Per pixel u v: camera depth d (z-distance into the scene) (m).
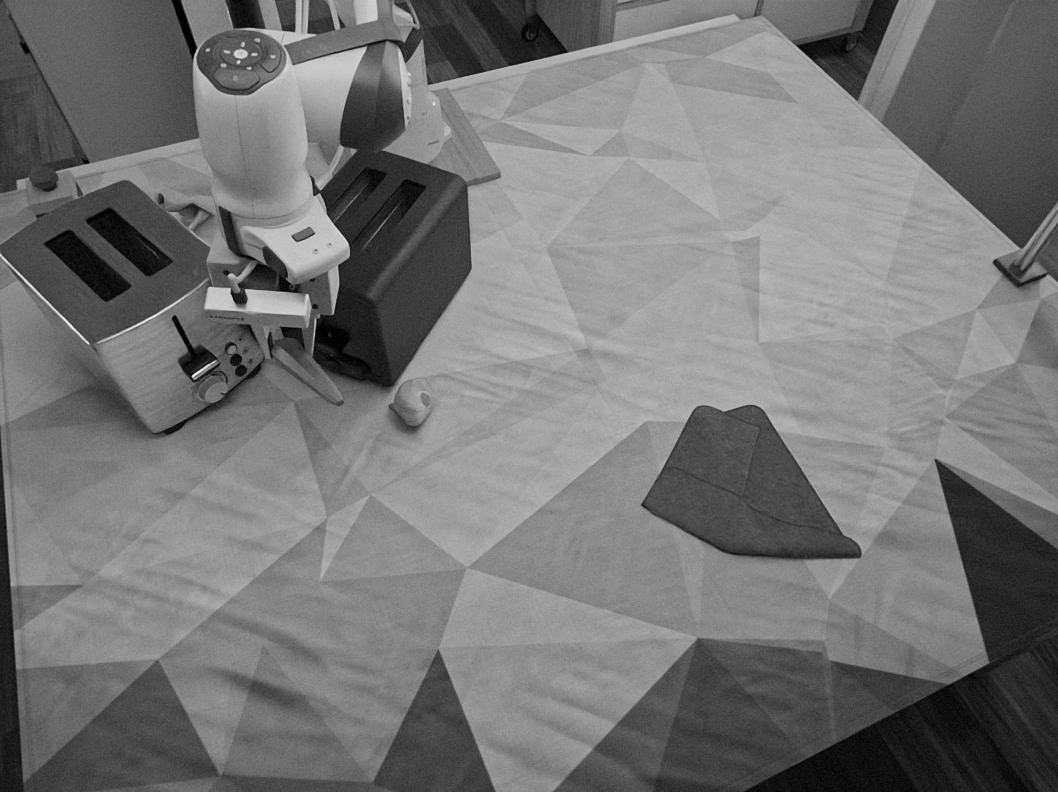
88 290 0.956
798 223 1.355
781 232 1.341
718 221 1.353
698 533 1.007
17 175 2.611
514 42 3.129
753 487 1.052
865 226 1.354
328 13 3.212
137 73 2.199
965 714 1.684
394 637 0.928
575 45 2.798
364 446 1.078
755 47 1.665
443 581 0.969
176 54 2.202
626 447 1.087
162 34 2.148
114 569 0.969
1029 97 1.995
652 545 1.003
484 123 1.496
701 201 1.382
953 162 2.148
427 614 0.945
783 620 0.950
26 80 2.914
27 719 0.868
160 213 1.037
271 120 0.637
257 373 1.146
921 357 1.190
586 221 1.346
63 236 1.025
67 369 1.143
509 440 1.089
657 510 1.025
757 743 0.869
